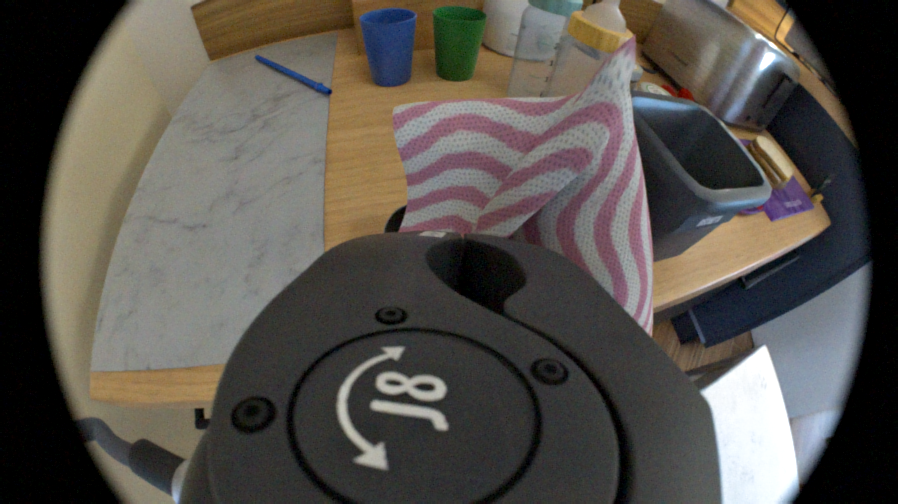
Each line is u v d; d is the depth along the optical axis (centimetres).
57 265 18.1
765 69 28.8
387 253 6.7
